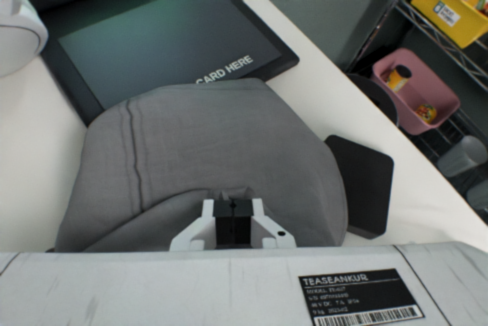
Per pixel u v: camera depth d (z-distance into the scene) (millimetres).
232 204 160
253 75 237
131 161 168
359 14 1025
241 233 152
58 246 159
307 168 184
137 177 168
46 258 109
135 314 90
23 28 174
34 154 195
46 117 206
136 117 174
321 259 110
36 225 178
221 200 158
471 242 226
